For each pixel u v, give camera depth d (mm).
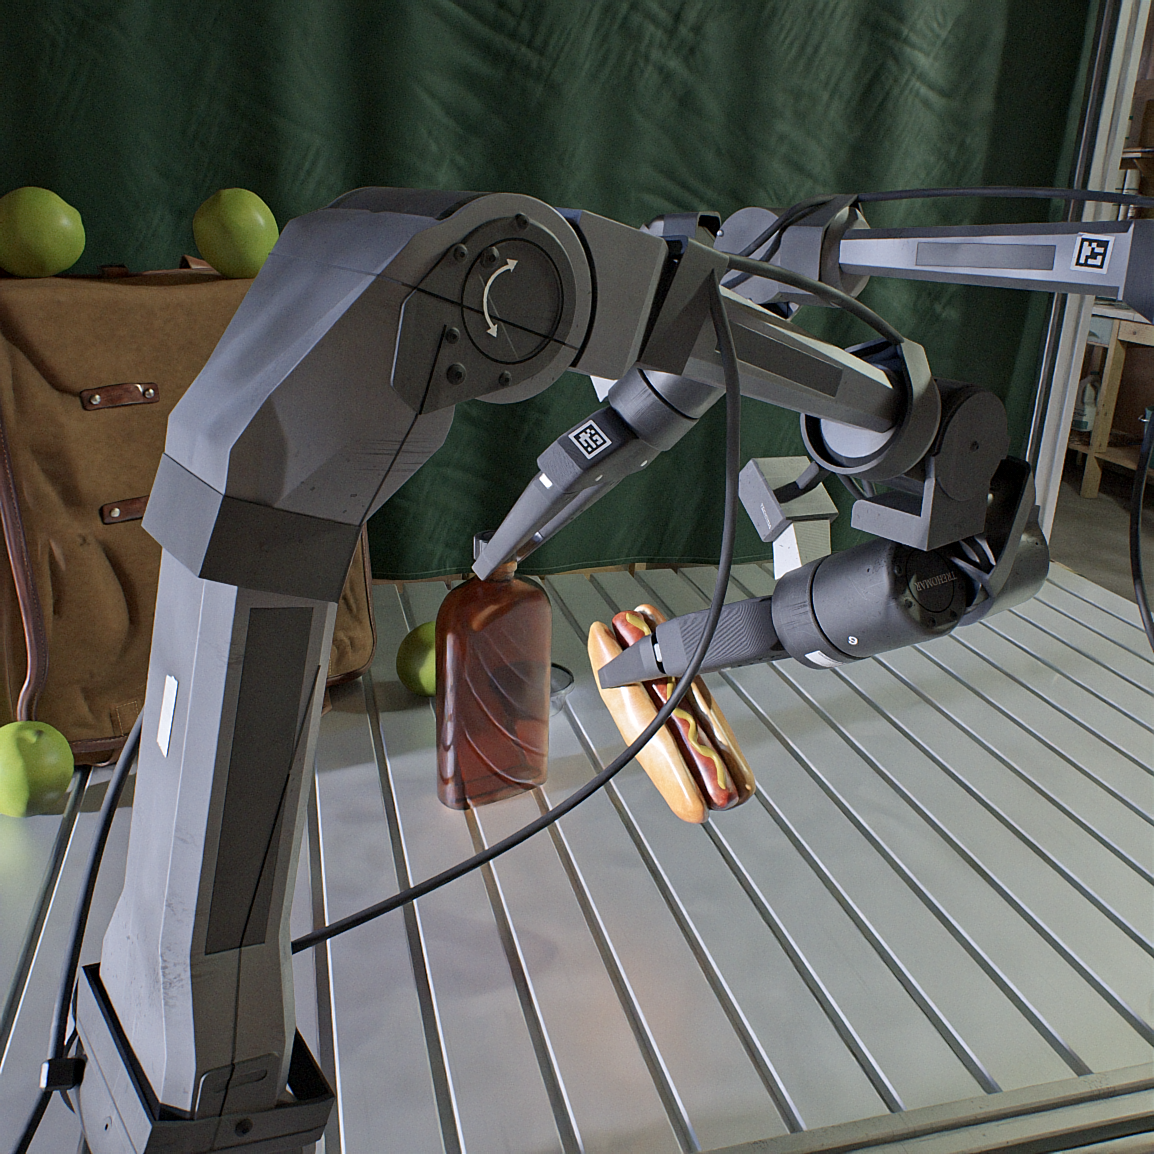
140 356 833
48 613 816
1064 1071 612
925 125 1305
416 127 1162
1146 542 4451
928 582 527
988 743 978
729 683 1097
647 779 897
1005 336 1436
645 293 339
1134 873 796
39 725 805
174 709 319
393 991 653
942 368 1415
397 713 993
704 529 1405
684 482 1383
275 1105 343
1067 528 4603
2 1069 586
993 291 1402
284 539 303
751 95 1238
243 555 298
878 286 1349
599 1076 596
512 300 309
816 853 805
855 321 1359
